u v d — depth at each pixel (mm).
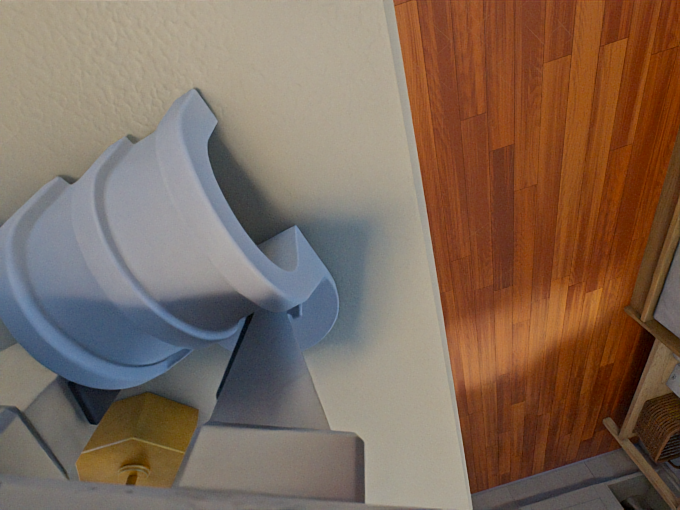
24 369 66
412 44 759
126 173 62
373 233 103
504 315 1298
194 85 75
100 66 71
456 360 1404
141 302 58
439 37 760
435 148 898
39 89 71
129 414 118
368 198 96
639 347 1562
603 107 906
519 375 1534
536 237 1114
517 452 1962
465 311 1253
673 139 992
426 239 108
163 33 69
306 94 80
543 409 1736
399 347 133
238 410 61
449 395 156
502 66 813
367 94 82
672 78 891
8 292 58
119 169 65
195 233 53
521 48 797
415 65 783
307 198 94
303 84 78
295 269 77
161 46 71
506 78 829
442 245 1074
